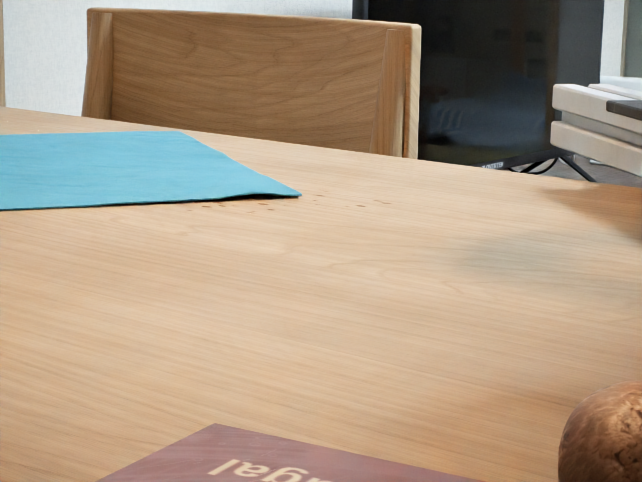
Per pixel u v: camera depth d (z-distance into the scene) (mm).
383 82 1168
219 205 677
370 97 1207
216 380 404
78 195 694
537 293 515
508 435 362
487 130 2276
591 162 2767
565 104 890
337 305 492
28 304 486
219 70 1331
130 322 465
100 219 641
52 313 474
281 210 671
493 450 351
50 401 382
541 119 2407
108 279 525
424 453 348
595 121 862
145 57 1369
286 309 485
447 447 352
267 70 1297
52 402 382
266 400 387
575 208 691
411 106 1169
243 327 461
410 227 635
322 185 746
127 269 542
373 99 1205
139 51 1370
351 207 683
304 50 1264
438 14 2120
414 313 483
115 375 407
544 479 332
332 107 1248
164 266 548
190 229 622
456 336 455
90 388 394
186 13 1340
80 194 697
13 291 504
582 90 871
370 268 551
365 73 1209
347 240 604
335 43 1235
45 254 566
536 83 2377
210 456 250
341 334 455
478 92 2239
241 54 1313
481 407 384
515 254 582
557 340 452
